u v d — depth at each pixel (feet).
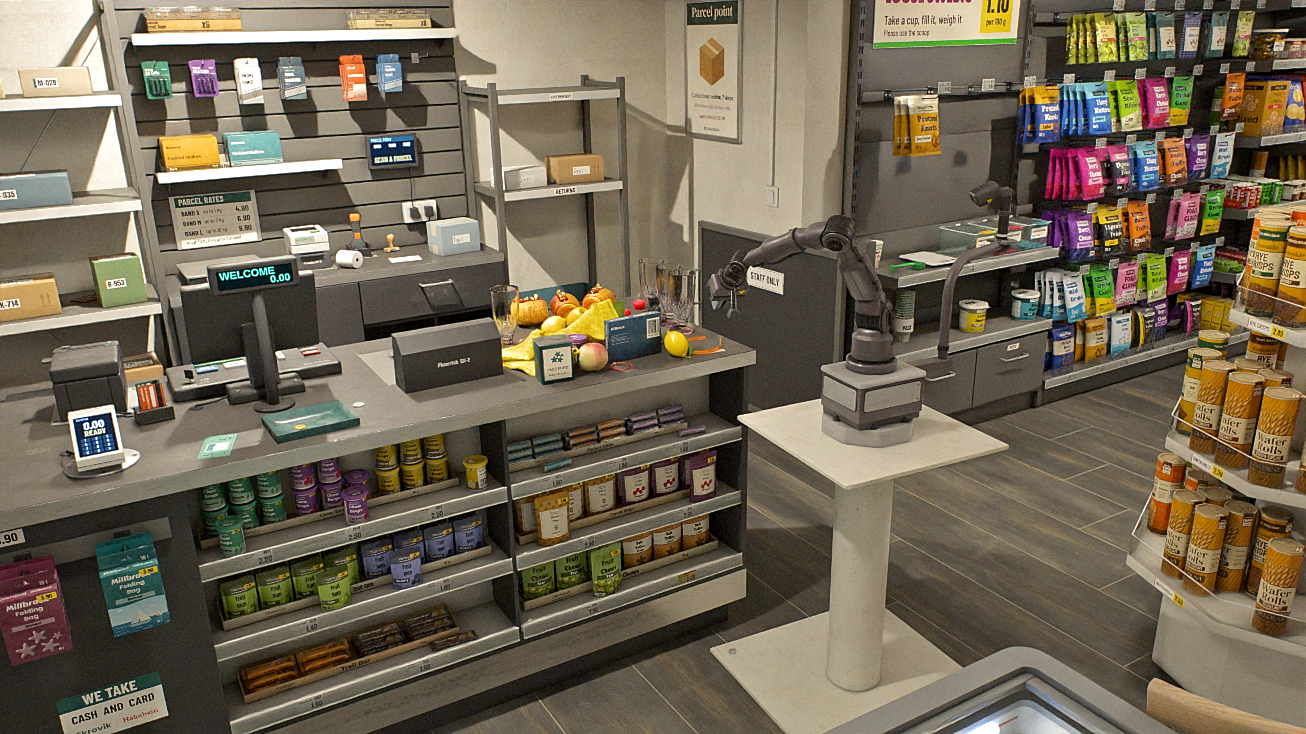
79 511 6.559
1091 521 12.154
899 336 14.217
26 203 10.933
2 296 11.058
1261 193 17.163
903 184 14.174
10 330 11.069
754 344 14.441
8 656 6.626
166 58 12.167
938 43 13.743
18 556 6.462
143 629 6.682
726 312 14.842
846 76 13.297
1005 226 8.728
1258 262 7.962
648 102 15.838
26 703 6.769
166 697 7.263
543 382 8.377
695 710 8.933
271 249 13.428
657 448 8.988
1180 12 16.086
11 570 6.328
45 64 11.613
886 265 14.007
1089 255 14.991
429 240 13.868
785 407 9.002
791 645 9.770
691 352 9.046
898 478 13.420
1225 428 8.062
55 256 12.209
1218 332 9.120
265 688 7.928
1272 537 8.236
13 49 11.417
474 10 14.009
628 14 15.236
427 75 13.853
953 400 14.467
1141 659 9.511
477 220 14.907
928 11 13.490
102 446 6.805
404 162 13.885
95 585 6.786
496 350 8.568
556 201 15.492
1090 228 14.951
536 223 15.421
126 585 6.502
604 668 9.550
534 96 13.469
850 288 7.790
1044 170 15.649
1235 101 16.006
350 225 13.884
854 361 8.157
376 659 8.331
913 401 8.184
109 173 12.259
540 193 13.914
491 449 8.453
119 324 12.789
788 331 13.751
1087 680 4.840
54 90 10.779
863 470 7.692
